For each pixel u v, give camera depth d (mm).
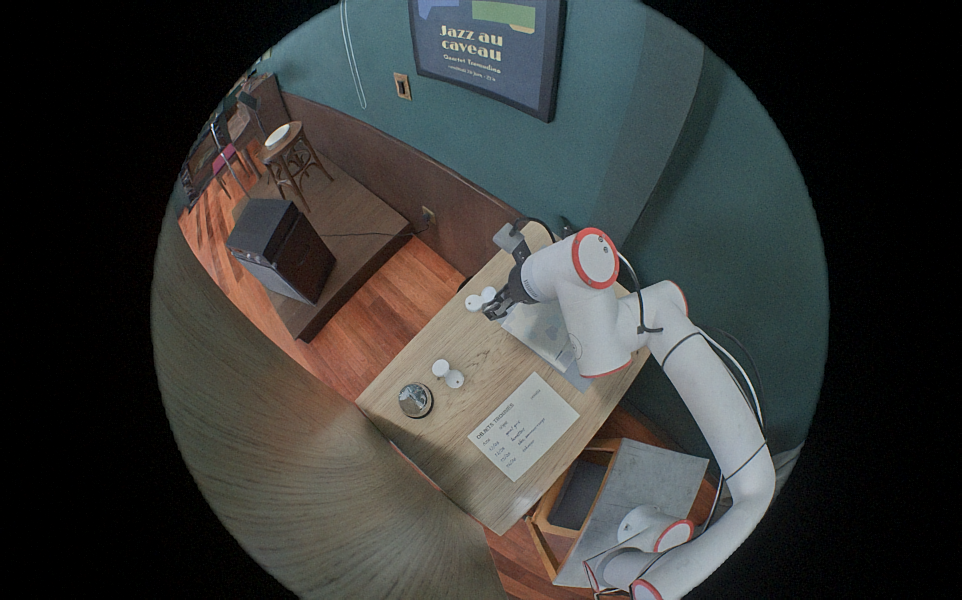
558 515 1197
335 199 1992
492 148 901
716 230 536
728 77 215
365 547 136
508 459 677
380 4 502
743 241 485
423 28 565
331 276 1774
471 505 643
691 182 508
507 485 660
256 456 115
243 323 271
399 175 1505
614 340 412
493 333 788
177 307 103
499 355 769
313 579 61
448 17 492
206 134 1850
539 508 1311
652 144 453
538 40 451
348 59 902
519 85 602
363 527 163
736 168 385
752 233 449
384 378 749
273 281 1472
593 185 740
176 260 119
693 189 517
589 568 481
